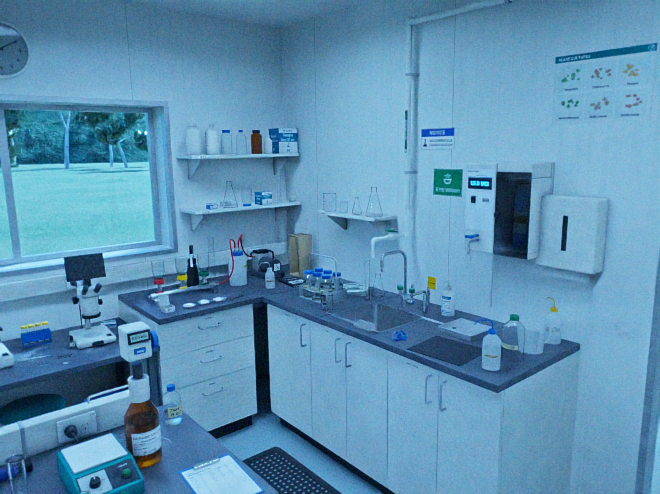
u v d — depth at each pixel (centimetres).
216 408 327.8
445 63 287.5
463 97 281.5
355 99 344.8
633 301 228.9
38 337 297.2
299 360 316.9
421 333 265.5
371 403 271.0
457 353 238.7
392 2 310.5
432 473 244.1
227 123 378.1
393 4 310.1
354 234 362.5
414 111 308.3
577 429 256.2
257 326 417.9
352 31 338.9
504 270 275.9
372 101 333.3
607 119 227.2
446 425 233.7
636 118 218.5
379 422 268.1
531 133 254.8
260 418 363.8
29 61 292.4
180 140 357.5
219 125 374.3
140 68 334.5
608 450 245.7
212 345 320.7
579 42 232.3
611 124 226.5
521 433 223.8
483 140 275.6
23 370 264.0
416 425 248.1
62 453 149.6
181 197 363.3
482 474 221.8
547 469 244.3
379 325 318.8
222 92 372.5
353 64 342.0
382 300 323.2
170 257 364.0
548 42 242.8
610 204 231.0
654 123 213.9
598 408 246.8
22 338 292.3
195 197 369.9
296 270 393.7
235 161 386.2
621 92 221.6
